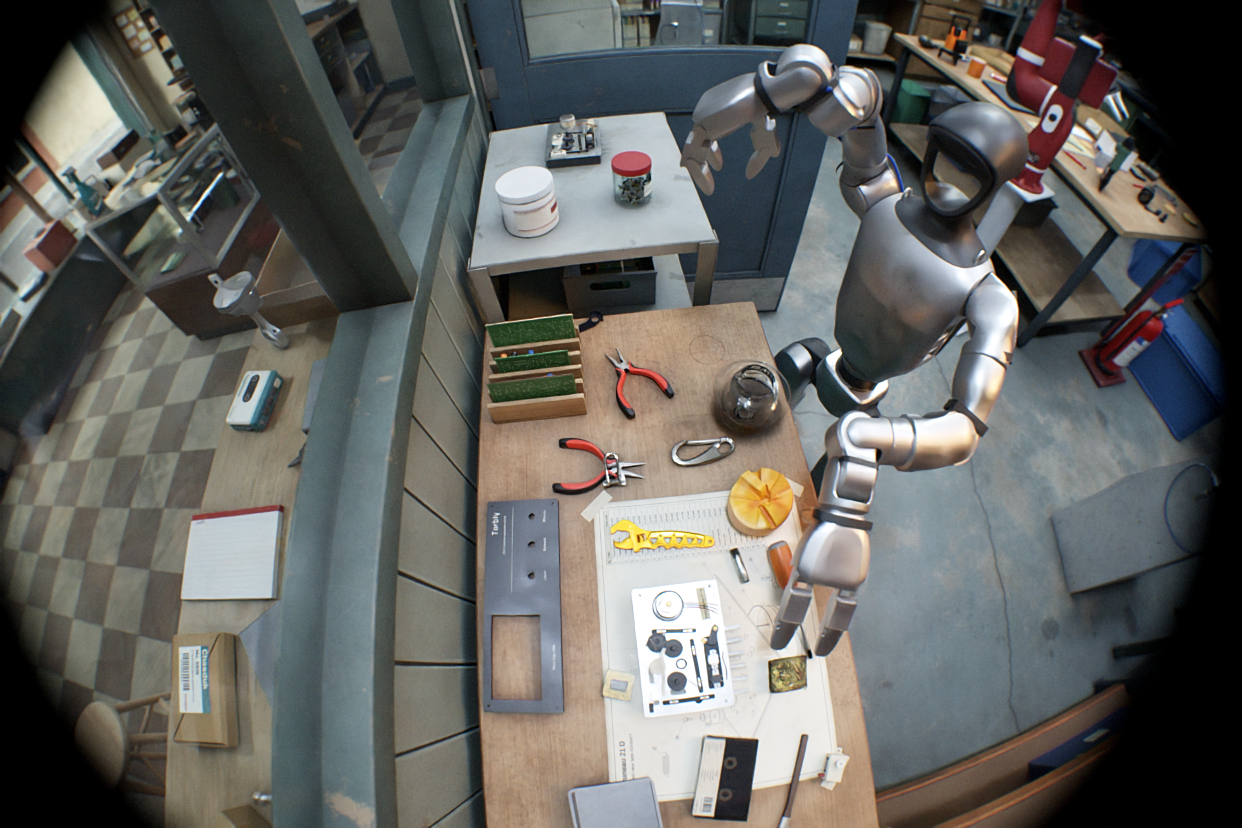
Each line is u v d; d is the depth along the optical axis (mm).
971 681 1070
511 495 695
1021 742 835
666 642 541
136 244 2816
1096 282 1623
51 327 2034
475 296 927
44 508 1666
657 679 520
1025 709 973
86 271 2325
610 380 789
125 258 2708
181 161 1487
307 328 852
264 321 768
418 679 447
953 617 1192
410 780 364
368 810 281
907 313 585
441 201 715
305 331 849
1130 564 889
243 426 717
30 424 1843
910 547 1340
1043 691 987
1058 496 1328
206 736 426
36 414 1890
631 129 1000
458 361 776
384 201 722
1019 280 1661
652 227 799
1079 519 1145
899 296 586
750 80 410
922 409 1603
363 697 337
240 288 680
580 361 771
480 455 735
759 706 506
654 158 922
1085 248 2037
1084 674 972
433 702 467
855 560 447
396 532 455
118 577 1454
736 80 431
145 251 2918
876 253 602
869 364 724
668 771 474
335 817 276
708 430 725
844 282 713
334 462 465
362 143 3179
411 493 531
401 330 556
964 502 1388
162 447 1818
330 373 531
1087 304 1554
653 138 970
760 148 475
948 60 1746
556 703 522
